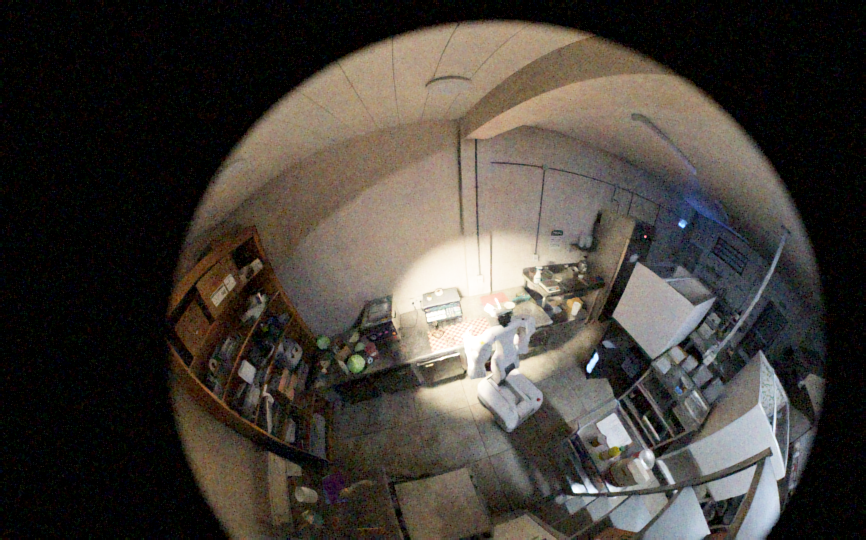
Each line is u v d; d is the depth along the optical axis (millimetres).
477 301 2462
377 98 282
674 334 1480
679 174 1014
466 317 2214
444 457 1826
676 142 408
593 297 2976
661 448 1736
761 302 1706
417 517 837
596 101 243
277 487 610
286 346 1461
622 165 1641
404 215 1555
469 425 2088
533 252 2488
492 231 2066
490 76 286
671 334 1517
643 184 1934
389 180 1215
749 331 2306
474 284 2437
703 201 1427
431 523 822
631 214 2400
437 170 1324
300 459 1208
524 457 1849
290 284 1362
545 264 2716
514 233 2179
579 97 250
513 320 1435
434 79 257
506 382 2089
